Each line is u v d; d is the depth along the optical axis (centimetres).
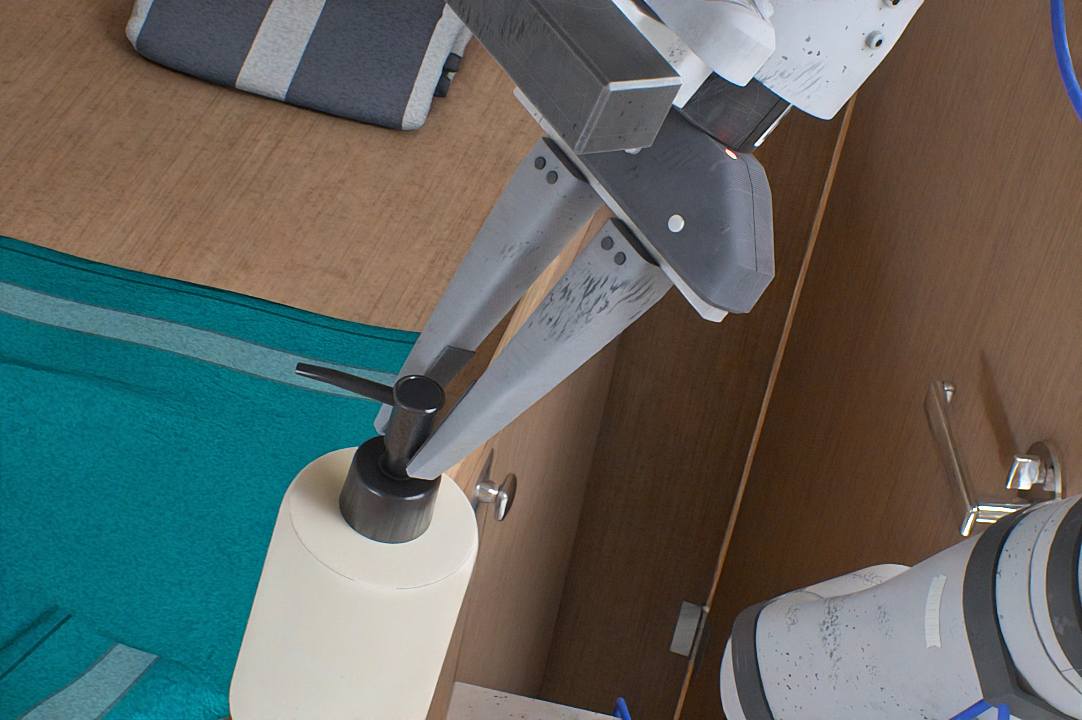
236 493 130.7
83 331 139.0
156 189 151.1
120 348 138.3
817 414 192.2
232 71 159.4
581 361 82.6
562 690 237.9
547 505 190.2
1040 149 146.1
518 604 191.2
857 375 181.8
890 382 173.2
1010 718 100.1
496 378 82.7
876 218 179.7
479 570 159.0
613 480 219.4
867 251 181.5
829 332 190.4
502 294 84.0
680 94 77.5
